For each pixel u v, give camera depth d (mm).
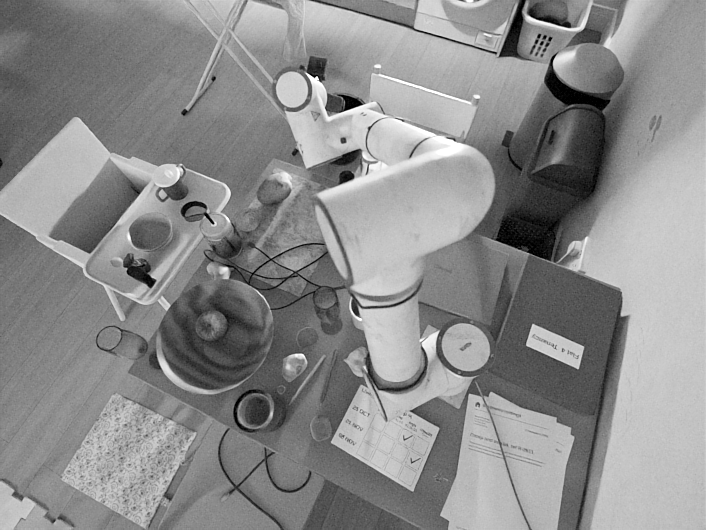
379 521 1422
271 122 2242
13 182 974
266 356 859
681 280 804
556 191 1559
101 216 1262
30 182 1008
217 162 2122
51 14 2688
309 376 917
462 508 804
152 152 2156
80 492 1465
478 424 872
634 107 1475
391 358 600
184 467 1500
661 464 659
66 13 2690
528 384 869
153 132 2217
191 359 915
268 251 1061
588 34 2555
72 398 1609
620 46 2031
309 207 1119
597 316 933
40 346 1702
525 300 951
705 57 1079
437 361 719
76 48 2532
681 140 1031
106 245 1061
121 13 2682
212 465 1101
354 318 898
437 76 2392
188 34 2578
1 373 1653
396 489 824
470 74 2398
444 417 883
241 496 1068
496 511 801
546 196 1610
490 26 2334
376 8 2590
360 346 953
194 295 937
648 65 1505
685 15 1337
